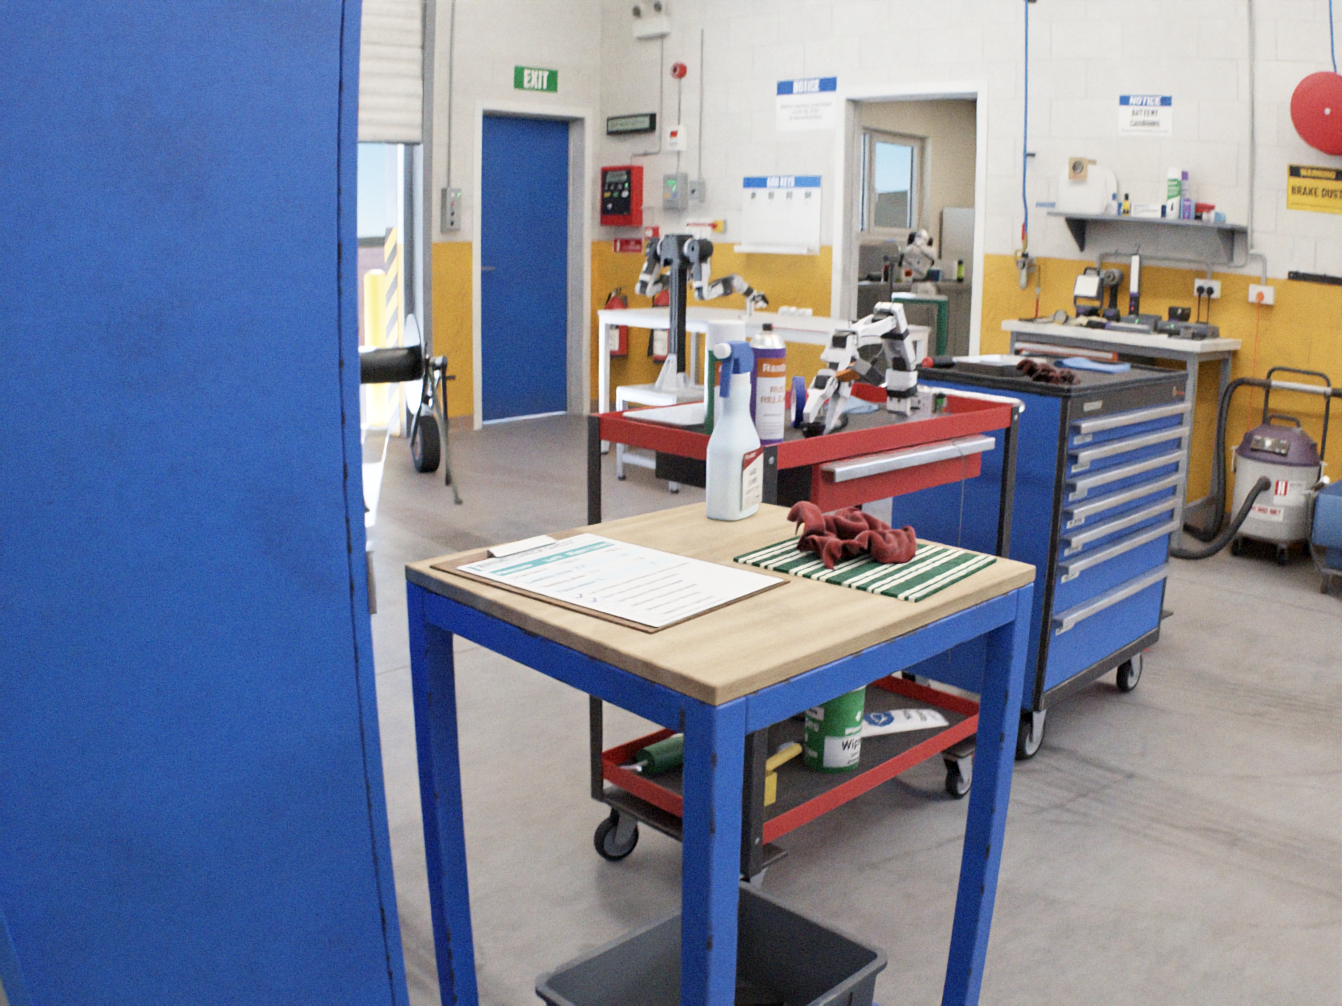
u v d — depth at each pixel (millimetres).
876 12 5960
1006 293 5740
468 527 4946
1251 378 4791
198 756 932
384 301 7310
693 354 6971
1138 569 2961
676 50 7048
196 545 902
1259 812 2463
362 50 6097
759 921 1674
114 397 827
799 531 1503
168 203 827
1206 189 4875
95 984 878
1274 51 4479
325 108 906
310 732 1011
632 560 1337
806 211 6540
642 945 1570
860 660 1129
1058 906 2129
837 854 2348
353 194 946
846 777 2276
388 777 2634
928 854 2345
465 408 7350
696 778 1019
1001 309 5777
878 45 5996
